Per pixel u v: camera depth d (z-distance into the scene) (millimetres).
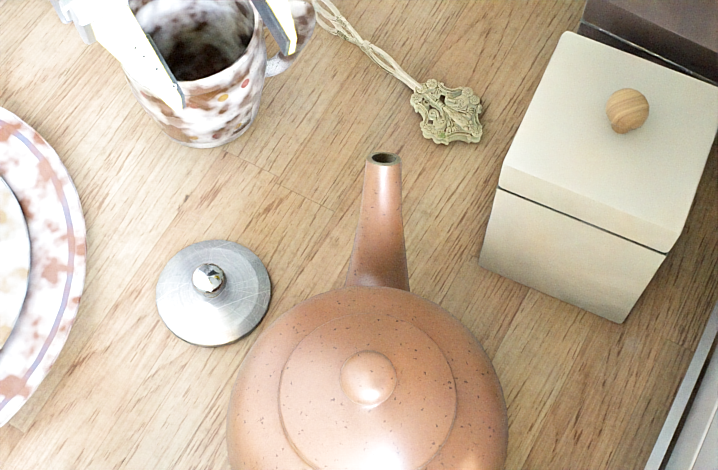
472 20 684
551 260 555
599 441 558
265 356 473
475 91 659
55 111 655
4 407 546
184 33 640
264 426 456
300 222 618
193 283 573
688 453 500
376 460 435
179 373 577
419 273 603
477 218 619
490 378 473
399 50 674
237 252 602
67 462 554
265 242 612
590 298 574
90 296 598
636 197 484
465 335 481
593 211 492
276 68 640
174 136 623
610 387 571
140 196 627
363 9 689
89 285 601
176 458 555
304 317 480
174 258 602
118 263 607
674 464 523
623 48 559
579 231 515
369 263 529
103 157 639
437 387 450
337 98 657
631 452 555
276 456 450
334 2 691
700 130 500
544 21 684
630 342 583
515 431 561
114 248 611
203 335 580
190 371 577
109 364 579
